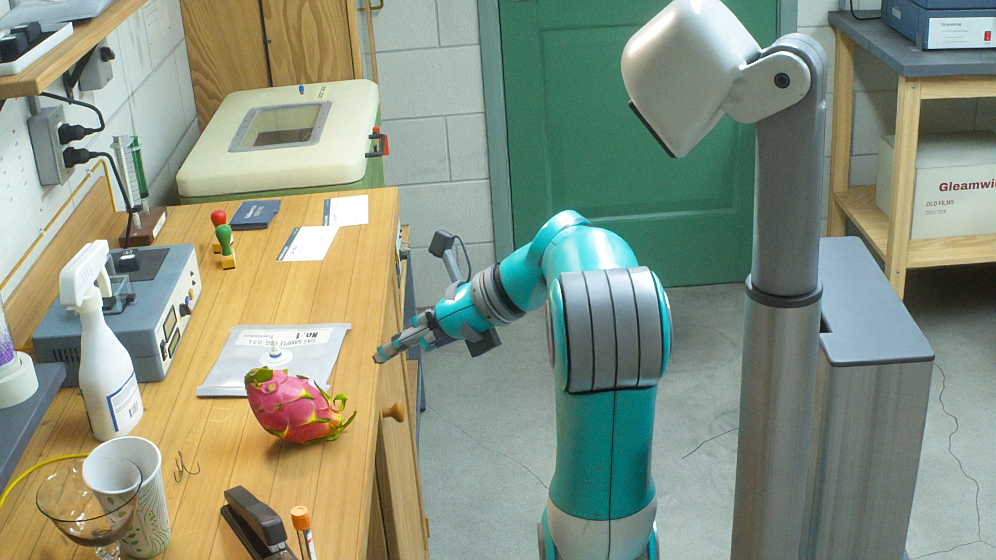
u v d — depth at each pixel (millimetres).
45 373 1179
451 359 3205
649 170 3327
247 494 1131
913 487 874
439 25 3111
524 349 3227
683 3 671
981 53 2650
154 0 2370
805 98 657
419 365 2886
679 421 2838
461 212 3364
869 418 844
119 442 1089
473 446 2807
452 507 2588
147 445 1086
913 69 2579
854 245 1000
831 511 885
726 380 2995
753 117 670
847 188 3290
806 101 658
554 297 814
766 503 786
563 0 3090
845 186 3287
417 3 3081
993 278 3406
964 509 2409
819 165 682
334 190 2086
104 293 1298
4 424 1088
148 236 1825
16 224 1574
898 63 2604
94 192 1893
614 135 3276
